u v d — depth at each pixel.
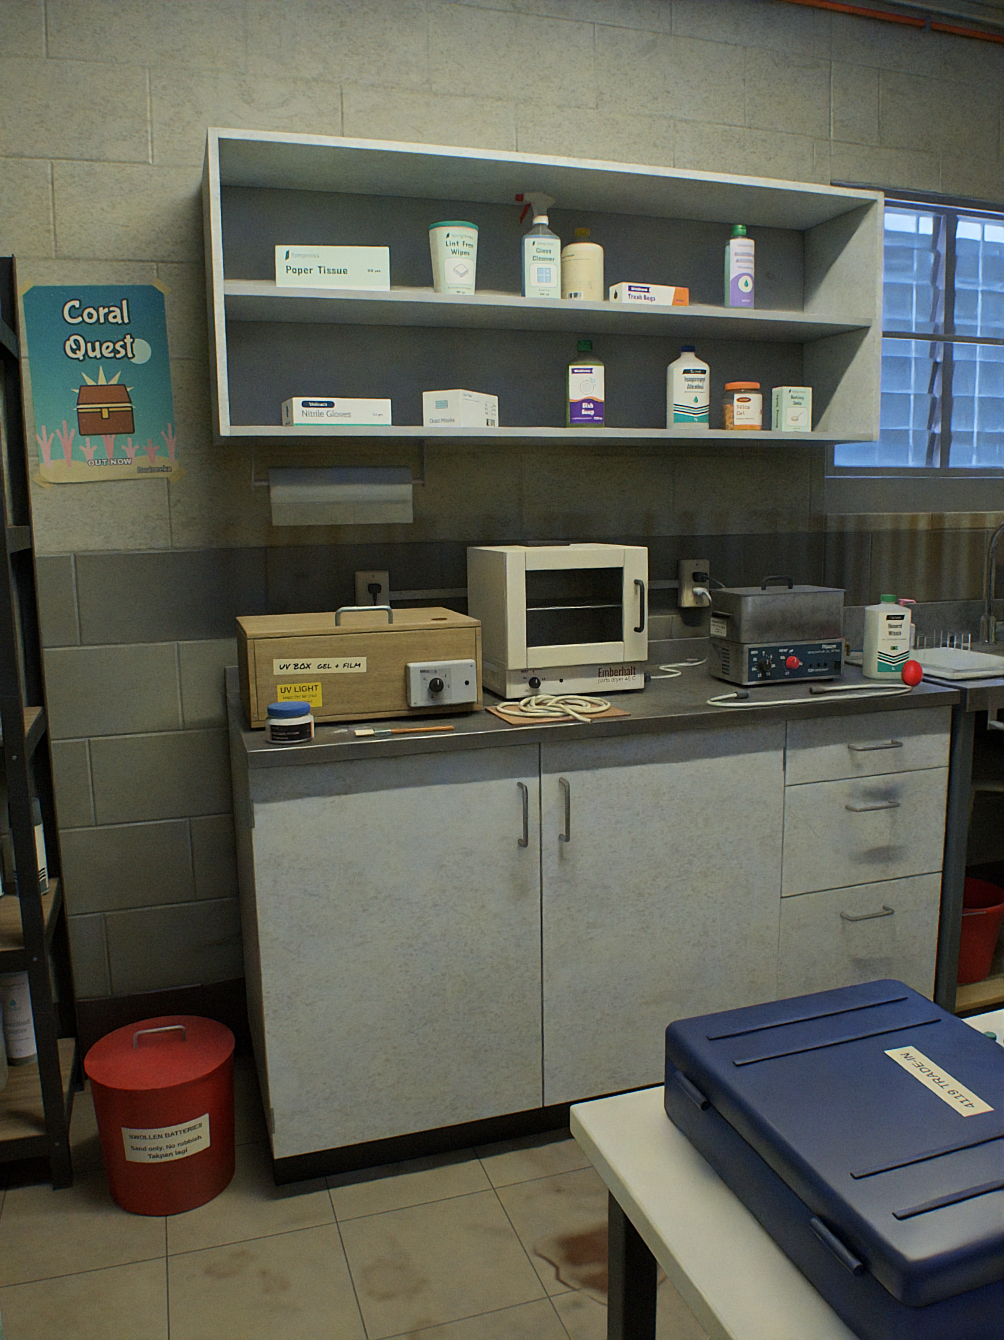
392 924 1.879
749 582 2.676
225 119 2.127
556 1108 2.118
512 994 1.976
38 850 2.099
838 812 2.155
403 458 2.350
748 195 2.268
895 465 2.867
